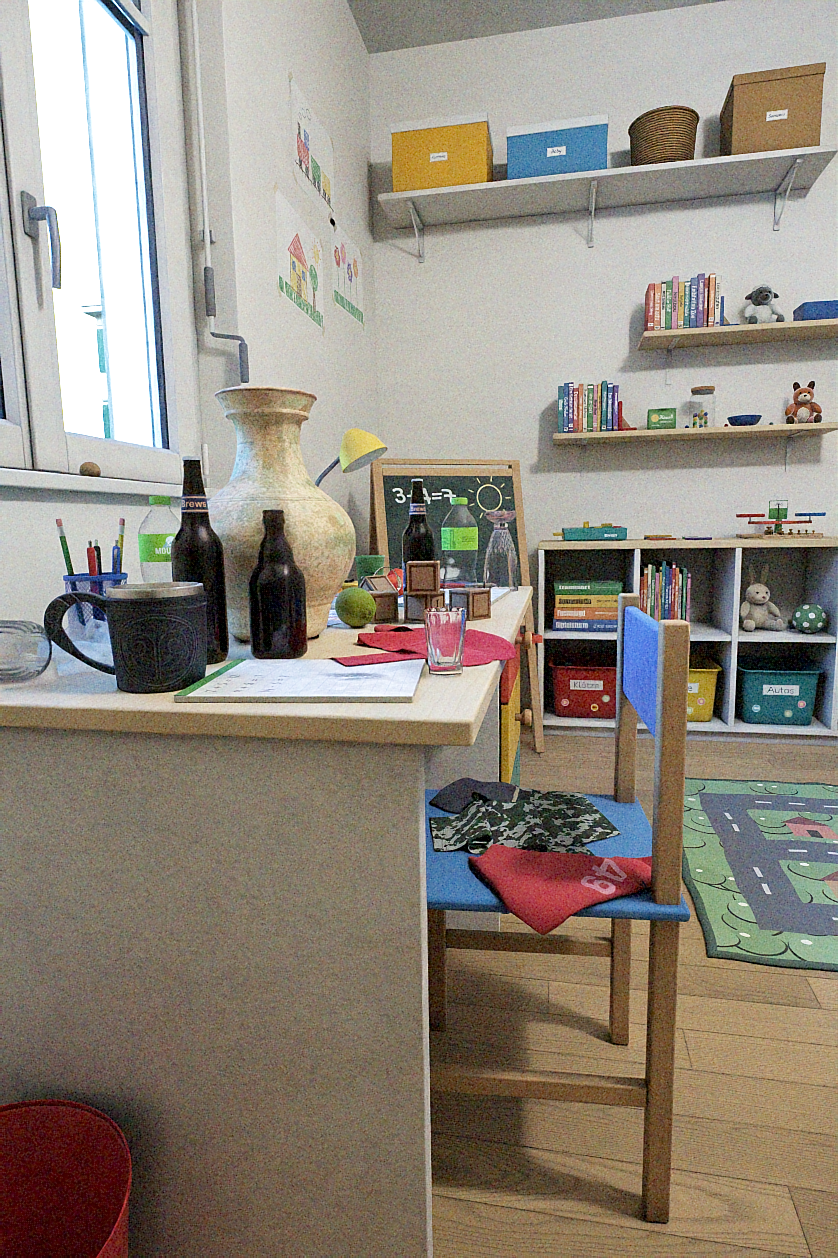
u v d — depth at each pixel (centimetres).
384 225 315.4
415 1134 66.5
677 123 263.6
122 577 97.7
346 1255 69.9
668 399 302.9
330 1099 67.7
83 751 67.6
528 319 309.3
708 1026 123.9
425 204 290.4
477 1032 123.4
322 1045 67.1
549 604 322.7
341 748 62.5
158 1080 71.3
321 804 63.6
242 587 91.3
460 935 121.2
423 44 301.1
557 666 290.5
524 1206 91.9
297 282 227.0
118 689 71.0
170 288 172.6
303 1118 68.6
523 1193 93.7
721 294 293.5
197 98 176.7
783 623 303.2
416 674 72.3
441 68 302.0
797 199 283.5
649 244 296.0
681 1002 130.2
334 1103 67.7
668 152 265.6
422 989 64.3
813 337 285.5
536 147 273.7
